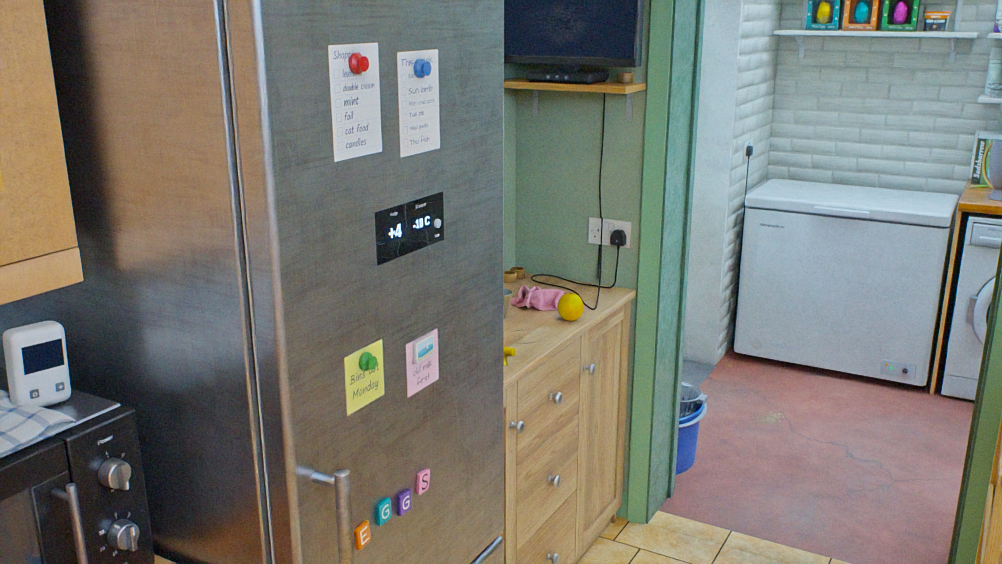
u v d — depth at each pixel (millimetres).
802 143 4793
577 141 2932
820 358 4418
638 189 2872
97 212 1294
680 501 3321
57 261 1258
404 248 1390
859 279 4231
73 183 1304
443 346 1535
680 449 3471
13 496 1158
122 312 1326
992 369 2489
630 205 2900
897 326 4202
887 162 4613
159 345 1304
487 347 1671
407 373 1449
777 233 4363
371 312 1342
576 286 2968
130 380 1359
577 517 2809
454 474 1633
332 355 1277
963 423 3939
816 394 4231
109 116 1229
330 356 1273
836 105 4662
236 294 1197
